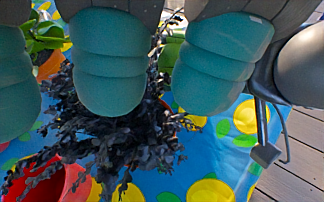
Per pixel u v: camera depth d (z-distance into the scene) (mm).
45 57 383
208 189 284
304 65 117
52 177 322
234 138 315
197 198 282
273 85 151
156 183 305
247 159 294
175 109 368
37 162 130
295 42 128
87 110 154
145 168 130
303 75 118
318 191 823
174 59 218
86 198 309
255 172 282
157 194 296
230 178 286
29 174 284
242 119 329
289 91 133
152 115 215
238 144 309
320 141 922
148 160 130
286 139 167
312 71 114
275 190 859
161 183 303
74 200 265
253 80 158
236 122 328
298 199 824
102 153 113
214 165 300
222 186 283
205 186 287
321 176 848
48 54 386
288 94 136
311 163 882
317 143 921
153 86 142
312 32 120
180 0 1779
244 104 342
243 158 296
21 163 123
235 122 329
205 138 325
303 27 140
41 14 578
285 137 167
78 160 357
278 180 876
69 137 132
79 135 385
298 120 995
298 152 917
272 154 175
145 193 301
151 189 302
